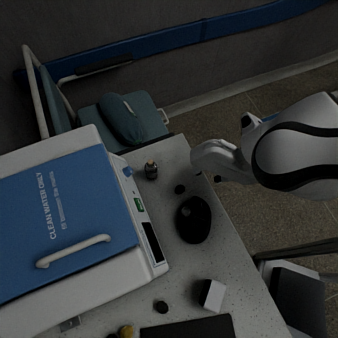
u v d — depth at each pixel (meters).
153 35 1.175
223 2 1.196
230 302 0.565
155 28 1.178
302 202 1.590
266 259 1.288
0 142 0.812
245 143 0.450
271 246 1.466
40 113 0.718
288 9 1.387
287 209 1.568
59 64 1.097
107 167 0.405
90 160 0.410
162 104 1.752
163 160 0.725
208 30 1.286
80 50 1.113
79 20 0.986
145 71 1.405
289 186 0.295
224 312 0.556
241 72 1.815
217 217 0.652
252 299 0.568
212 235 0.632
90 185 0.391
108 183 0.393
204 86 1.777
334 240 0.745
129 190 0.547
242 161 0.504
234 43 1.502
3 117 0.915
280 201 1.591
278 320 0.549
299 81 2.063
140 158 0.726
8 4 0.858
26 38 0.959
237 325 0.544
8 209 0.371
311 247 0.872
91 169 0.403
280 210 1.565
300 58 1.975
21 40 0.958
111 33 1.104
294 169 0.283
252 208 1.567
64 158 0.411
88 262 0.341
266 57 1.771
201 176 0.704
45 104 1.306
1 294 0.321
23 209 0.372
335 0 1.569
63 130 0.809
